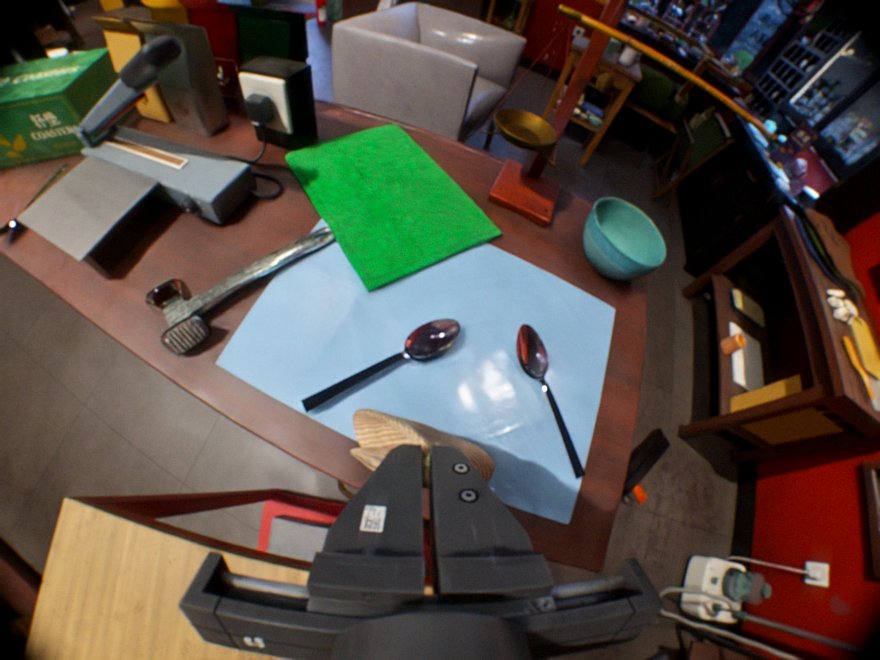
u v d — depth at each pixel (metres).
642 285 0.465
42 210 0.272
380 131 0.487
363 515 0.111
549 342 0.388
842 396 0.645
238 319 0.330
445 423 0.328
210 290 0.312
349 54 1.097
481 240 0.420
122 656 0.177
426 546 0.472
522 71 2.646
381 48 1.035
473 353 0.363
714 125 1.660
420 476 0.136
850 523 0.722
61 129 0.330
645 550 1.106
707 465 1.313
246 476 0.981
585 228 0.419
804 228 0.969
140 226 0.350
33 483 0.753
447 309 0.379
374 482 0.129
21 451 0.778
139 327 0.300
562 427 0.335
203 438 0.994
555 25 2.233
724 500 1.253
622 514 1.156
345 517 0.109
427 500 0.296
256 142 0.446
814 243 0.904
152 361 0.291
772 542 0.977
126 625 0.190
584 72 0.320
